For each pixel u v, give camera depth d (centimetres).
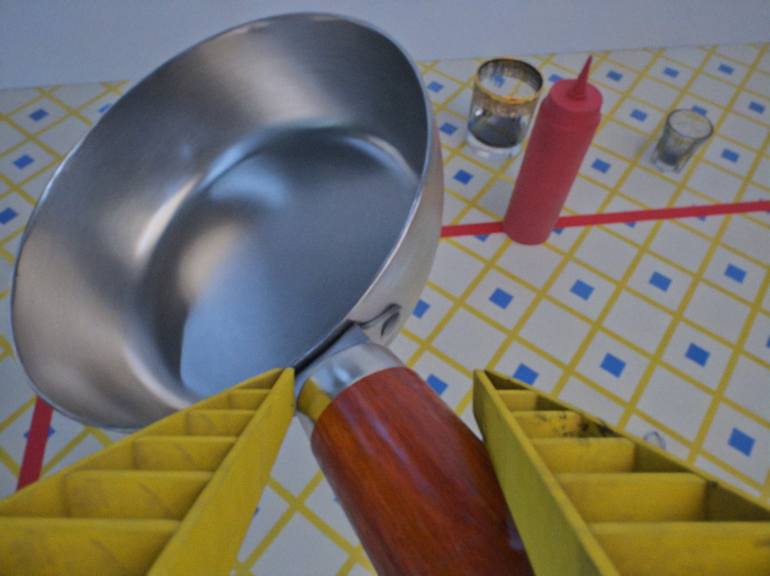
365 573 40.1
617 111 70.5
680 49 78.8
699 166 65.2
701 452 45.7
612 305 53.8
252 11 66.5
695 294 54.7
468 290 54.4
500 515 10.7
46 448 44.7
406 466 11.7
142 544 6.9
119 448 9.4
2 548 6.9
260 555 40.6
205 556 7.3
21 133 65.7
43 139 65.2
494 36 73.8
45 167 62.6
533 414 11.1
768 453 45.8
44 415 46.2
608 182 63.3
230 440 9.7
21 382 47.8
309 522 42.0
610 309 53.5
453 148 65.8
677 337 51.9
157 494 8.3
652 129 68.7
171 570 6.1
